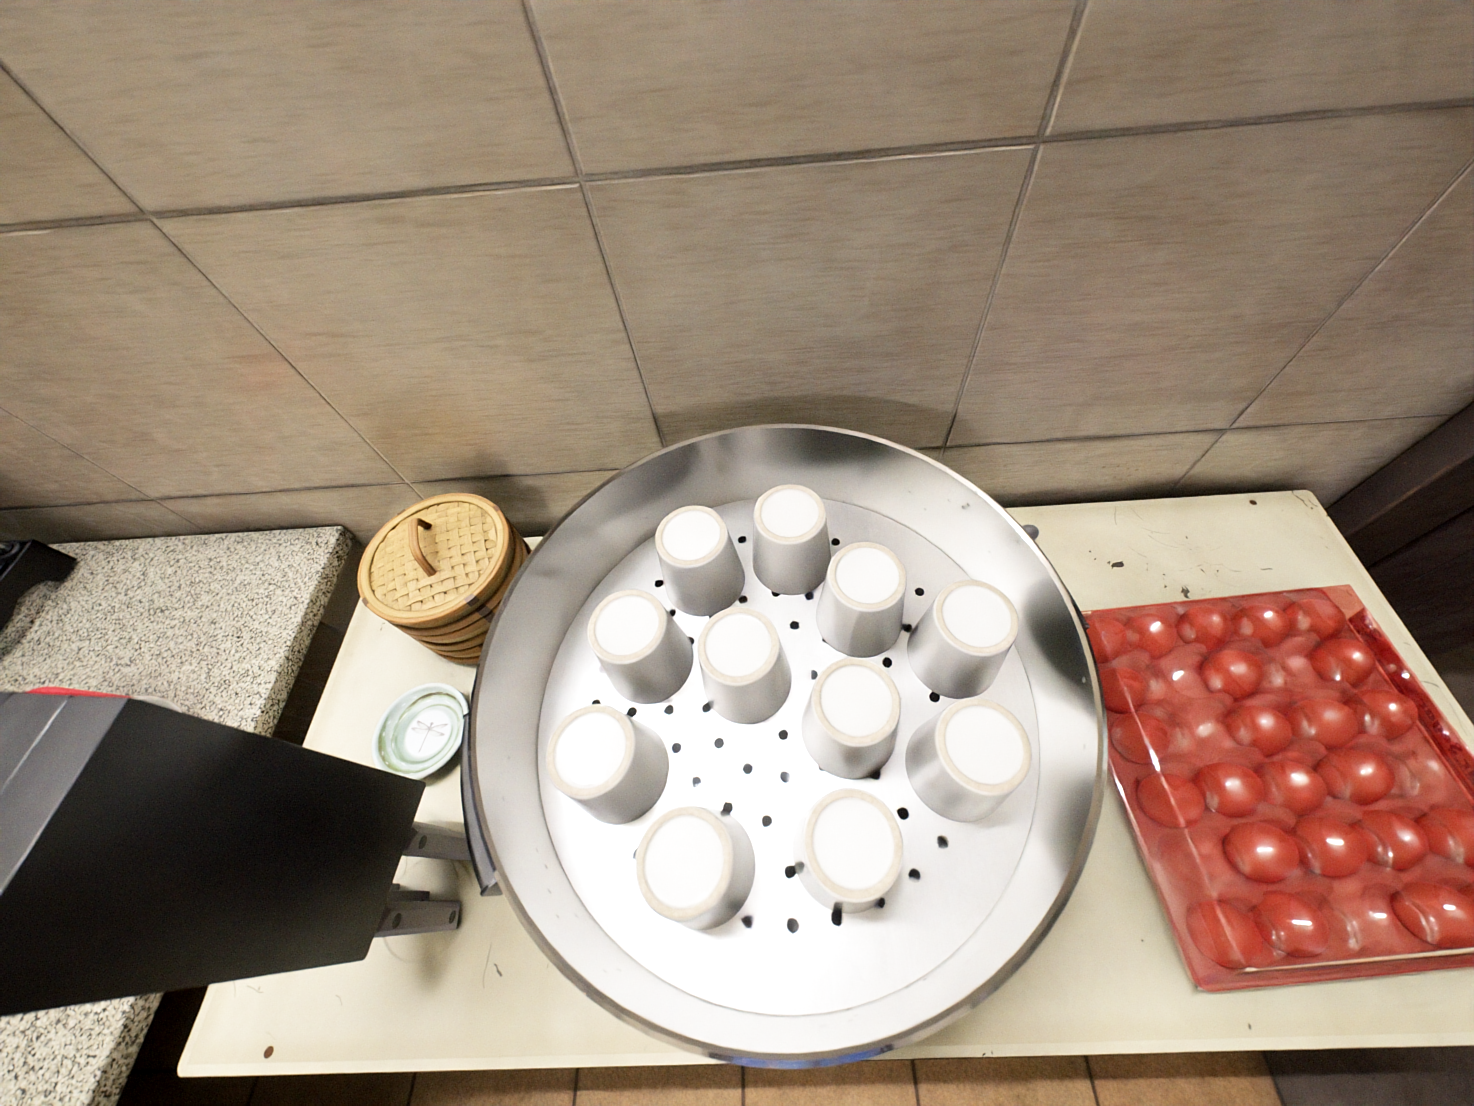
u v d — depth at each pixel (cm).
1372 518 68.3
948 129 35.7
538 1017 46.3
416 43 31.3
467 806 37.5
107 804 24.2
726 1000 36.5
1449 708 54.3
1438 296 47.2
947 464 64.1
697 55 32.2
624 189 38.1
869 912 38.5
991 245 42.2
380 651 64.9
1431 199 40.4
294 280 42.9
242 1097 101.5
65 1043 44.2
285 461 60.2
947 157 37.0
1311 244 43.0
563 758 37.7
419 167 36.6
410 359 49.4
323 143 35.3
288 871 32.7
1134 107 35.0
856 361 51.1
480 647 59.2
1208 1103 93.2
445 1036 46.0
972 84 33.7
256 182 37.0
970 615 41.3
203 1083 102.8
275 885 31.9
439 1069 44.9
